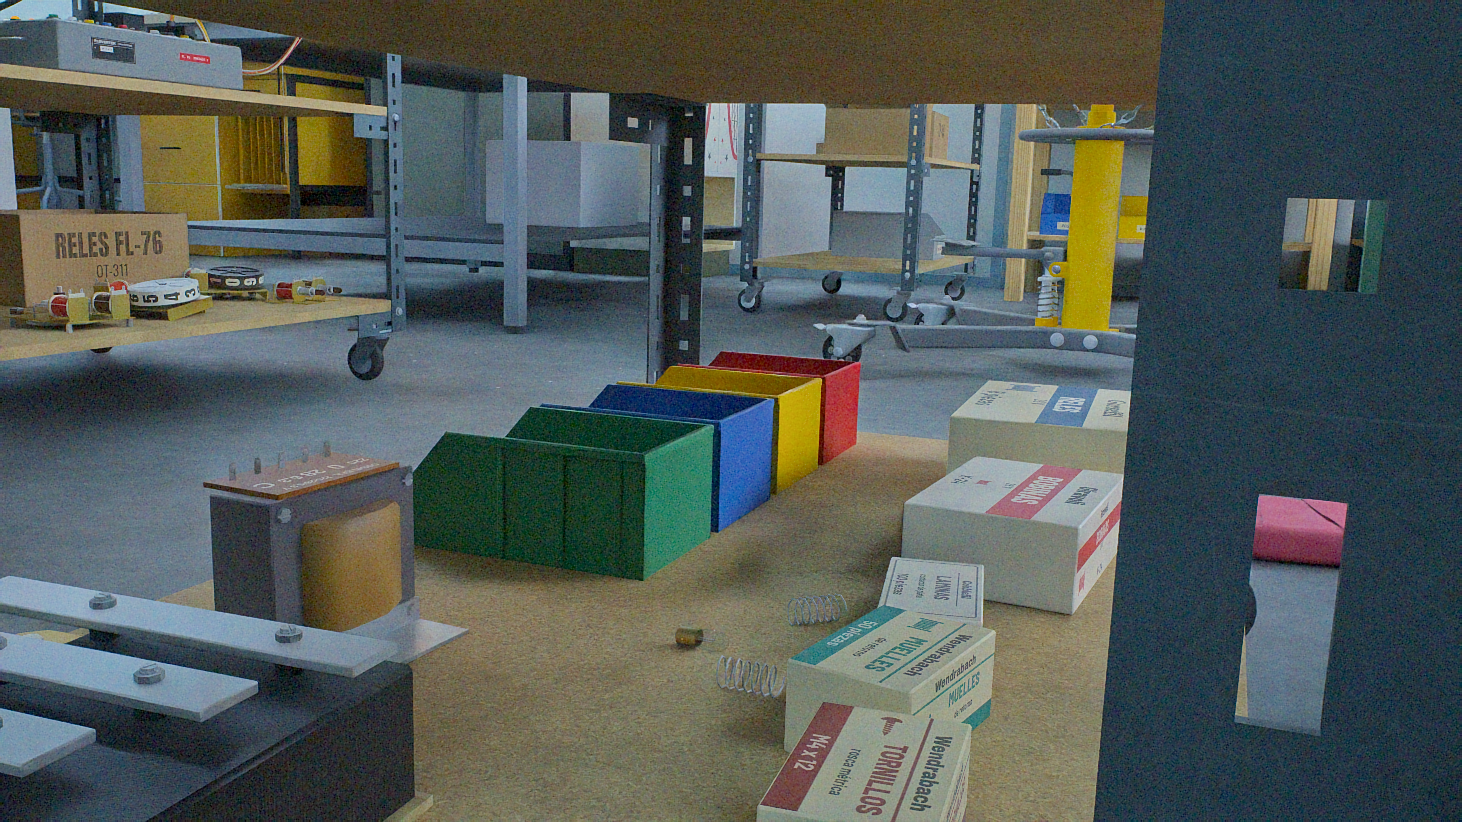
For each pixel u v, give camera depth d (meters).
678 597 0.693
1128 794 0.138
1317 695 0.968
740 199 5.481
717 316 3.683
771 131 5.380
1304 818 0.131
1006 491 0.749
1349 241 4.621
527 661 0.594
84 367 2.393
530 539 0.744
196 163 5.624
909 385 2.468
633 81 0.965
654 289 1.217
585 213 4.128
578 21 0.617
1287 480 0.127
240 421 1.915
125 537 1.292
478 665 0.587
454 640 0.618
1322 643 1.083
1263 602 1.189
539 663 0.592
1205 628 0.132
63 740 0.347
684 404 0.929
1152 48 0.659
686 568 0.746
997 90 0.950
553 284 4.670
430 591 0.691
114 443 1.735
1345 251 4.631
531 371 2.507
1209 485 0.130
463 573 0.724
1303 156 0.122
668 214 1.229
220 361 2.520
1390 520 0.124
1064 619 0.675
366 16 0.622
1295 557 1.312
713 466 0.819
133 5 0.606
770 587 0.715
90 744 0.372
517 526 0.746
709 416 0.922
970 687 0.521
